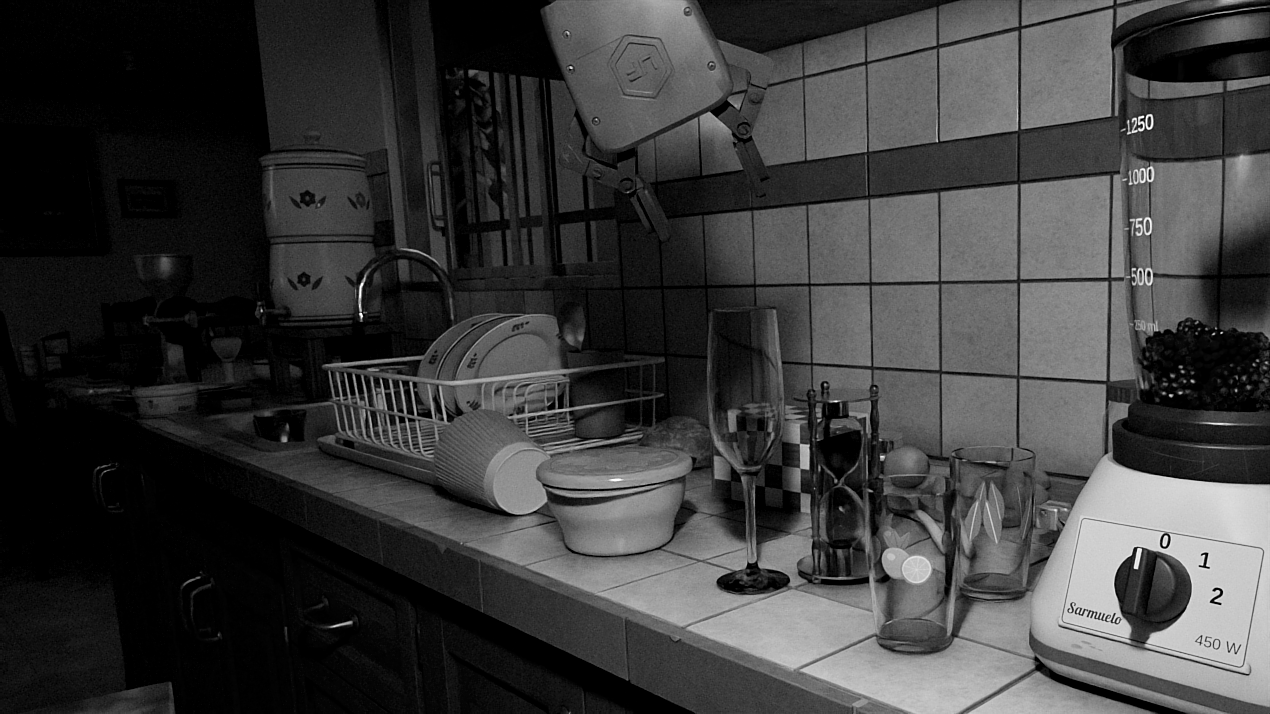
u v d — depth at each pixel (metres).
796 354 1.376
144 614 2.111
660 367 1.605
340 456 1.359
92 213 5.780
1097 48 1.006
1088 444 1.071
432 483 1.152
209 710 1.784
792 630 0.662
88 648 3.137
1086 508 0.560
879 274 1.250
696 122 1.462
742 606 0.717
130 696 0.726
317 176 2.058
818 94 1.283
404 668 1.078
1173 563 0.497
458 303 2.083
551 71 1.419
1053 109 1.049
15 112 5.499
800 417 1.004
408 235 2.287
